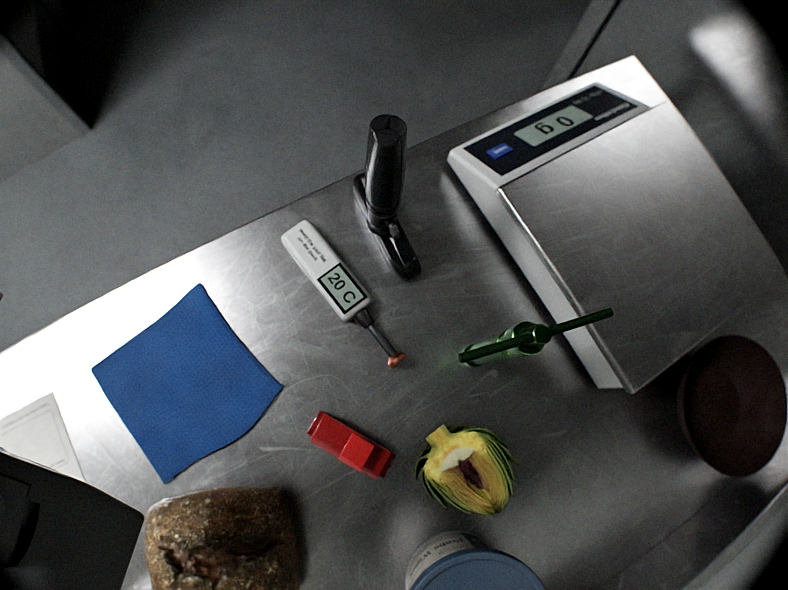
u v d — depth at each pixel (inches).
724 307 17.12
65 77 58.29
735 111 22.90
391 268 20.01
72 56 64.52
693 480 18.96
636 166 18.49
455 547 15.52
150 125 61.62
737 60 20.96
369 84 64.52
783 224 23.20
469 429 17.95
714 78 23.10
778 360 20.52
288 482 18.39
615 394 19.81
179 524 15.21
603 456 19.12
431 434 18.25
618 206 17.97
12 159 56.54
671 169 18.57
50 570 8.41
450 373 19.76
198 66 64.38
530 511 18.47
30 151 57.44
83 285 55.60
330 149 61.63
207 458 18.47
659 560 17.05
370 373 19.61
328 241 21.01
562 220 17.69
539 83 65.99
